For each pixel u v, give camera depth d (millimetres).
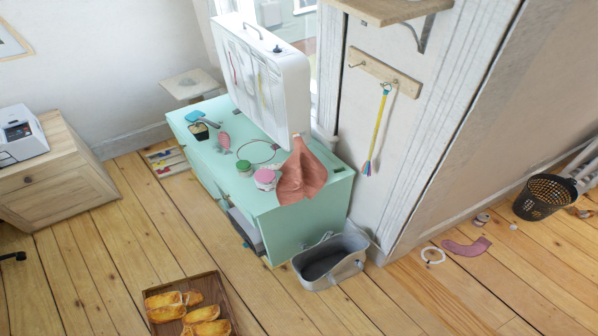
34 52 1761
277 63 1150
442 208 1655
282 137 1510
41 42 1742
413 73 951
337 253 1980
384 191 1446
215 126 1679
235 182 1469
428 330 1691
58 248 2053
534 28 703
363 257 1744
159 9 1908
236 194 1426
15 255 1952
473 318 1714
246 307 1798
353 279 1880
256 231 1708
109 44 1923
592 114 1726
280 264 1950
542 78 1015
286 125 1386
